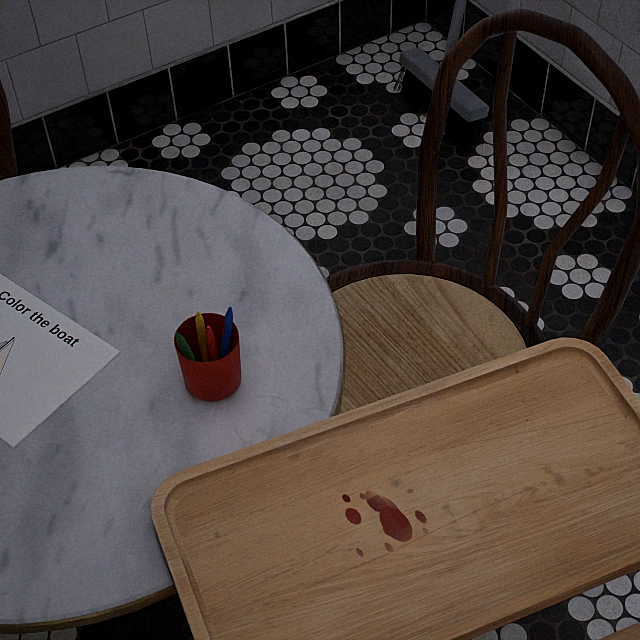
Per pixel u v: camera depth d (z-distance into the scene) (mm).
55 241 1267
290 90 2639
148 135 2542
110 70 2387
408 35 2774
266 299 1203
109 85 2412
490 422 1057
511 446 1039
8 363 1150
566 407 1067
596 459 1027
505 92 1402
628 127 1226
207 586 951
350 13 2658
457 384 1075
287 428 1091
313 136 2528
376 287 1604
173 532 984
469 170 2442
